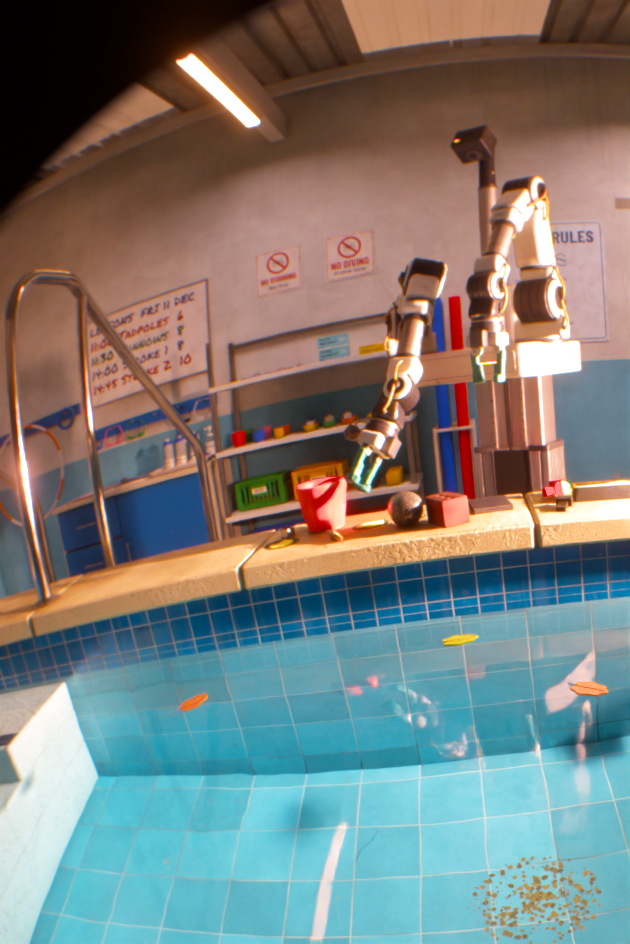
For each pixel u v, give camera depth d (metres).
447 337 3.668
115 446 3.500
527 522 1.231
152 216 2.834
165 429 3.544
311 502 1.278
